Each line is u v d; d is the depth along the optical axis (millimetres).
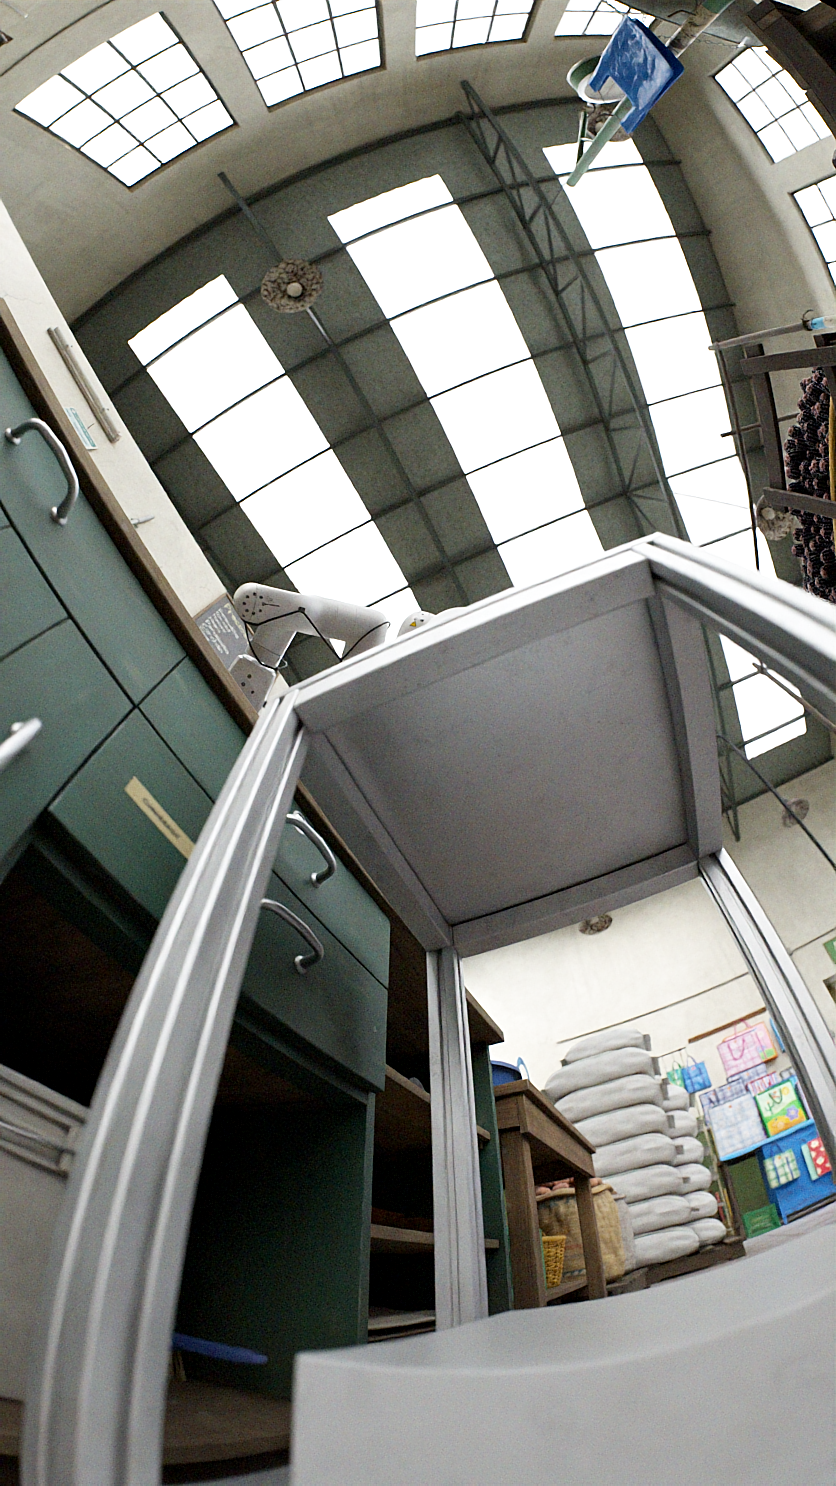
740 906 503
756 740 7819
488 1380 80
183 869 419
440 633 441
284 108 1983
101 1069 553
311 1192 460
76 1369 57
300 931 481
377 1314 528
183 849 429
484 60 1622
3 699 293
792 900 6376
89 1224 119
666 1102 3074
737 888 516
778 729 7687
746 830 7848
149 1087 167
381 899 782
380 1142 856
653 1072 3106
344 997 576
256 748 420
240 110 1810
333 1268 368
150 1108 161
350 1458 55
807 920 5982
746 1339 58
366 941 695
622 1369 68
